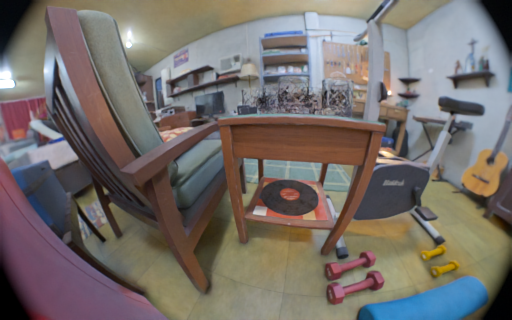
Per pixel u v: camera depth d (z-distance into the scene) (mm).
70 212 141
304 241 501
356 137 235
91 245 285
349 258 364
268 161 1507
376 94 291
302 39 1275
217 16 1238
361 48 1159
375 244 378
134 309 93
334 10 939
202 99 2066
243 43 1691
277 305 252
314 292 275
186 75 2056
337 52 1339
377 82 273
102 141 112
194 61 2038
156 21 939
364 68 1292
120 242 387
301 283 318
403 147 1312
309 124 248
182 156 517
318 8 988
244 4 1036
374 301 170
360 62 1274
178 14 973
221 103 1997
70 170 492
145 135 213
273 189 632
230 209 751
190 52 1962
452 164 486
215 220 658
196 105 2152
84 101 73
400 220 438
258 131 300
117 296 88
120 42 98
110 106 125
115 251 328
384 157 401
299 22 1289
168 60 2146
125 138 173
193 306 231
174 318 175
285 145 295
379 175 362
